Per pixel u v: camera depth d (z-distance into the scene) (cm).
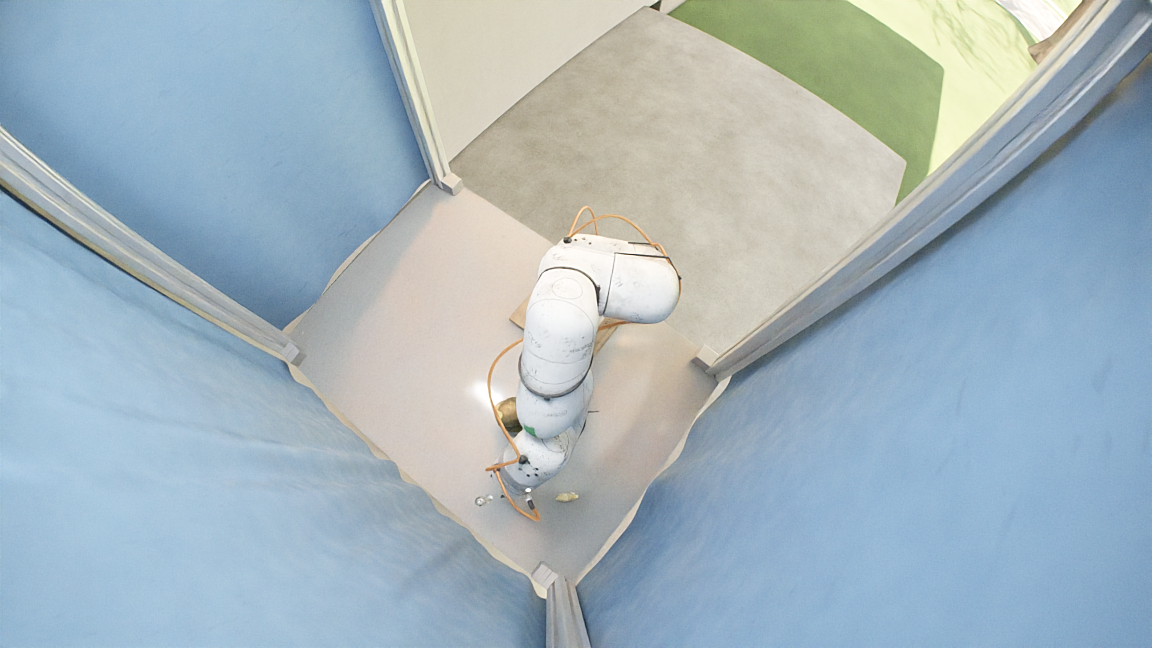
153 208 49.1
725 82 233.9
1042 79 15.0
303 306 95.8
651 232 202.4
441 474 88.3
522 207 205.3
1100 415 9.6
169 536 20.3
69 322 26.3
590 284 47.8
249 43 45.7
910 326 31.9
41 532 11.3
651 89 229.5
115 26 27.5
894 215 36.8
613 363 94.9
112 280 42.0
